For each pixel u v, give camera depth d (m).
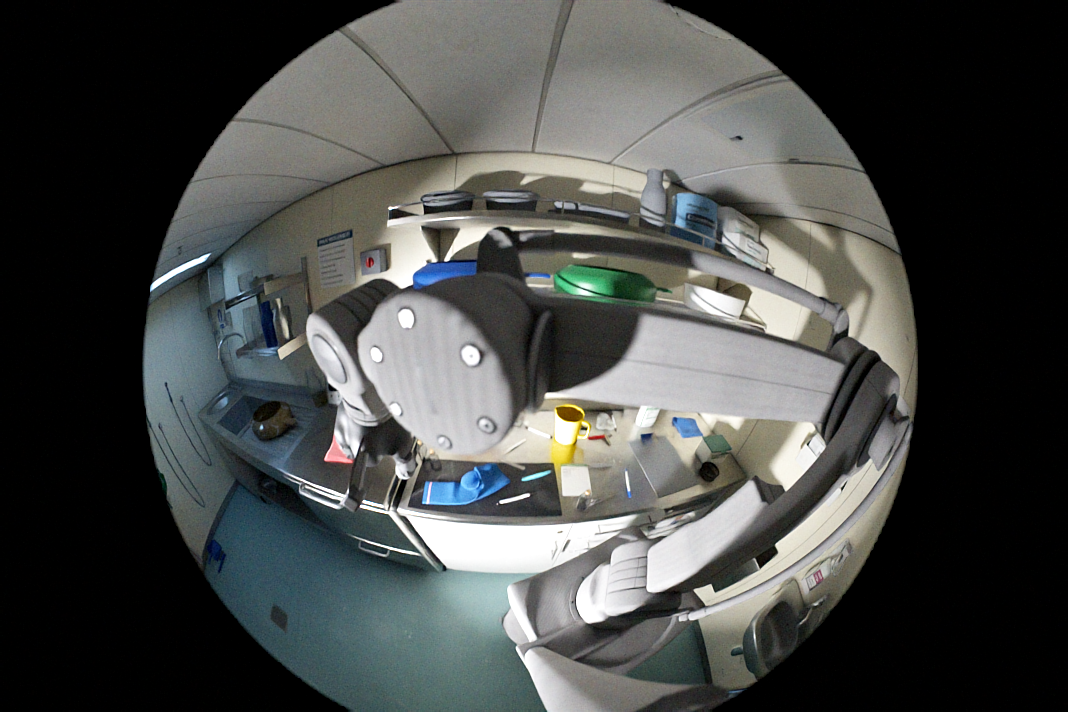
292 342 0.737
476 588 0.984
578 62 0.163
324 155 0.340
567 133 0.484
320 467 0.644
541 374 0.108
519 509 0.692
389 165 0.626
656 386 0.124
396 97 0.220
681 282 0.914
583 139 0.511
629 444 0.974
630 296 0.633
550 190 0.737
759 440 0.701
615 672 0.151
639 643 0.207
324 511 0.666
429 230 0.677
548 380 0.130
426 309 0.081
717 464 0.822
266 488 0.922
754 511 0.125
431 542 0.797
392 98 0.219
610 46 0.100
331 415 0.918
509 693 0.341
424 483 0.740
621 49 0.101
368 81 0.126
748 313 0.799
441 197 0.533
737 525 0.135
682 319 0.106
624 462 0.885
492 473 0.806
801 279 0.457
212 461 0.562
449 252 0.829
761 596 0.308
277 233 0.625
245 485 0.827
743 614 0.327
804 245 0.392
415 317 0.084
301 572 0.633
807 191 0.192
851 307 0.225
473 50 0.127
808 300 0.097
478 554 0.856
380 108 0.240
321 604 0.511
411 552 0.797
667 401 0.126
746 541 0.113
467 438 0.105
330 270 0.789
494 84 0.247
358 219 0.710
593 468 0.861
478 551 0.835
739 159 0.300
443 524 0.699
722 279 0.869
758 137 0.160
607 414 1.171
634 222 0.796
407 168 0.641
